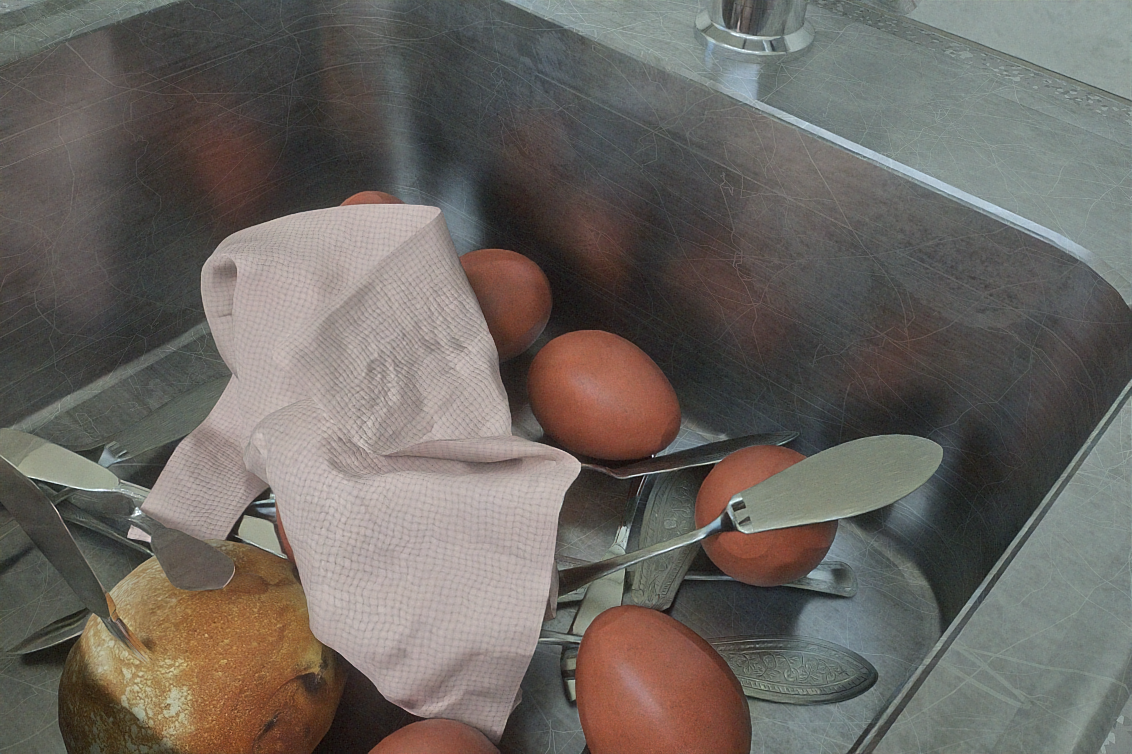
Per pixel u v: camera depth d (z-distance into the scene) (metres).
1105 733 0.224
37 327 0.492
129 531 0.444
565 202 0.521
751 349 0.480
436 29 0.528
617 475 0.470
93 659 0.346
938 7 0.473
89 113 0.465
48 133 0.455
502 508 0.348
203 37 0.491
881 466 0.406
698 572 0.451
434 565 0.356
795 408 0.478
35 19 0.451
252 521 0.452
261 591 0.366
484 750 0.345
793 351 0.464
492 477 0.357
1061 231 0.361
